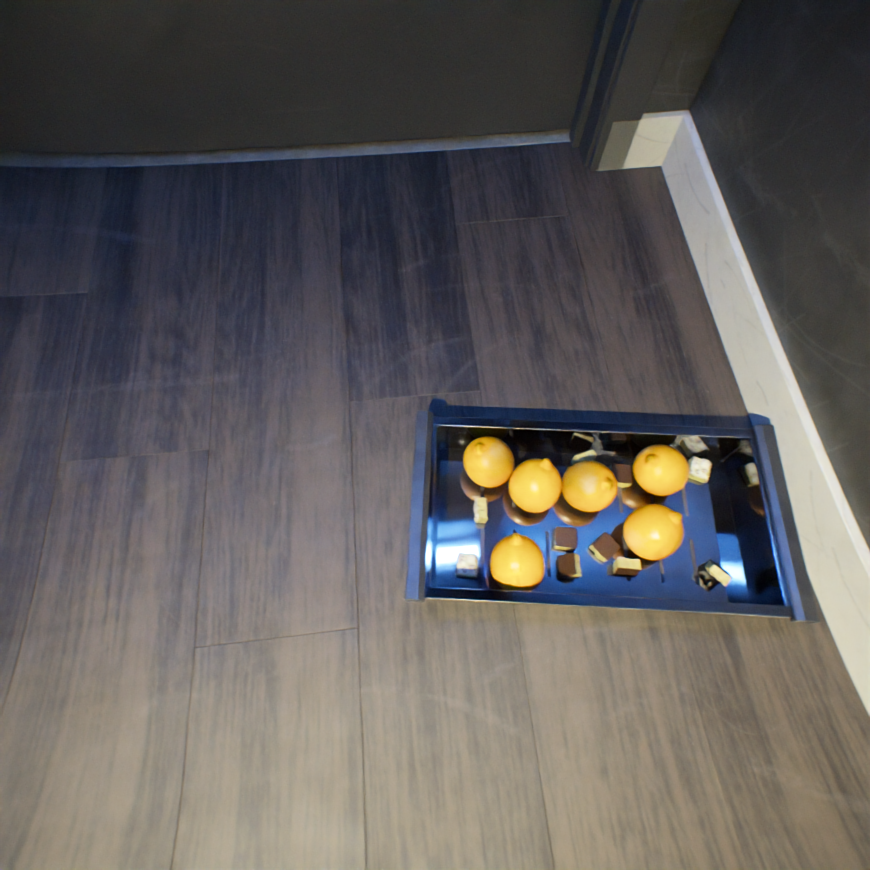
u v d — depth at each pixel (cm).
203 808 59.9
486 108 94.4
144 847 58.8
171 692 64.0
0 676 64.8
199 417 77.6
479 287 87.1
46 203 92.1
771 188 72.6
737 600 68.8
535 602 62.4
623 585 69.2
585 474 68.2
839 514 64.3
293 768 61.2
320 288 86.6
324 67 85.9
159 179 94.8
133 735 62.4
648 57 80.7
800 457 69.5
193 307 84.8
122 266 87.6
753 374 77.0
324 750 61.9
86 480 73.8
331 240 90.4
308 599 68.1
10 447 75.5
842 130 62.2
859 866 59.7
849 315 62.1
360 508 72.7
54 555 70.0
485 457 68.7
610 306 86.0
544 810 60.1
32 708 63.5
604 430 70.9
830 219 63.8
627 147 93.5
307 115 92.4
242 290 86.2
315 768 61.3
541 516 72.5
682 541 71.5
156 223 91.1
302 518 72.1
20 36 81.3
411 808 60.0
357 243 90.2
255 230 90.9
